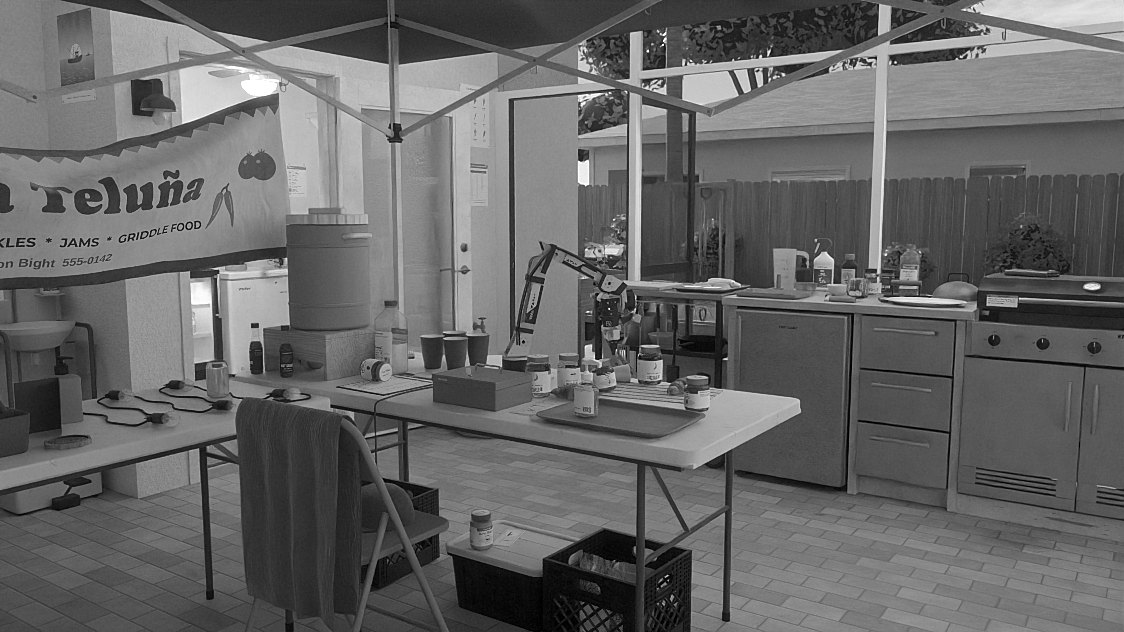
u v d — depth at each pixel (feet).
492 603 9.412
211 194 10.116
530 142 20.956
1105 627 9.259
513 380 8.620
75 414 7.983
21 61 13.516
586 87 18.380
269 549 7.434
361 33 12.080
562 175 22.132
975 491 12.550
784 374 13.850
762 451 14.185
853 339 13.397
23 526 12.257
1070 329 11.620
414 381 9.890
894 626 9.283
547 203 21.685
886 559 11.078
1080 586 10.275
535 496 13.546
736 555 11.209
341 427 7.023
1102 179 36.269
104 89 12.887
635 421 8.000
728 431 7.673
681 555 8.823
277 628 9.243
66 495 13.023
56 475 6.834
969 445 12.537
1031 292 12.046
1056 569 10.766
